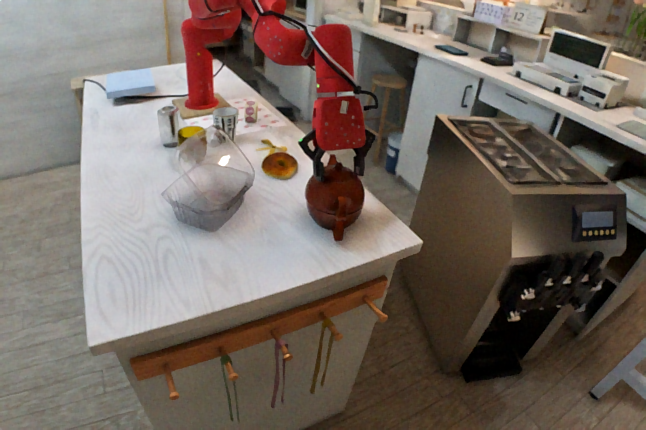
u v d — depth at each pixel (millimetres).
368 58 2613
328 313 797
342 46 684
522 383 1332
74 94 2237
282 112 3364
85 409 1205
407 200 2379
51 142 2460
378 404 1288
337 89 703
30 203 2201
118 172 986
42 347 1394
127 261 718
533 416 1216
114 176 969
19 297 1593
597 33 5255
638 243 1485
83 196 890
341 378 1076
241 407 919
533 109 1492
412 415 1248
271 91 3933
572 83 1446
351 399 1305
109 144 1119
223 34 1220
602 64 1479
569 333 1522
